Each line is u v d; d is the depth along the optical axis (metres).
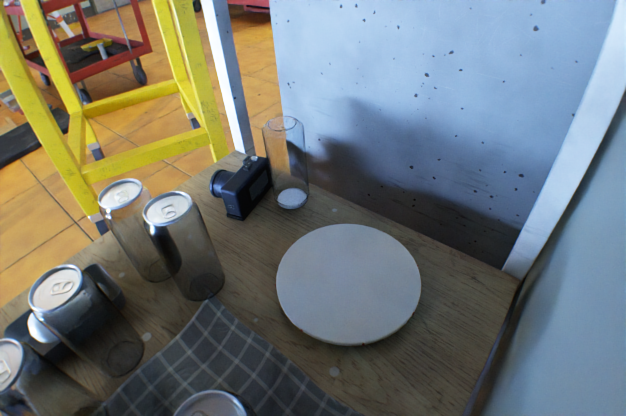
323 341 0.408
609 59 0.274
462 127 0.500
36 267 0.811
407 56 0.489
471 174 0.535
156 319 0.456
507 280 0.478
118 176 1.086
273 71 1.684
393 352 0.411
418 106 0.525
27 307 0.471
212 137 0.863
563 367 0.191
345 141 0.665
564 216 0.478
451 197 0.585
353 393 0.378
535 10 0.357
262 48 1.966
